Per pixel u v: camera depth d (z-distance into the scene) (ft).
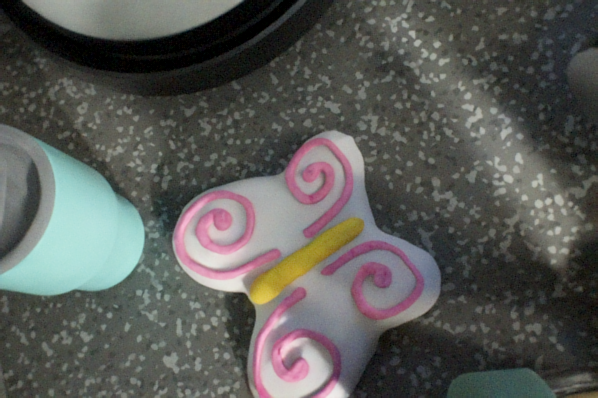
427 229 0.939
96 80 1.058
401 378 0.906
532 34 0.965
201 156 1.039
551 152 0.925
